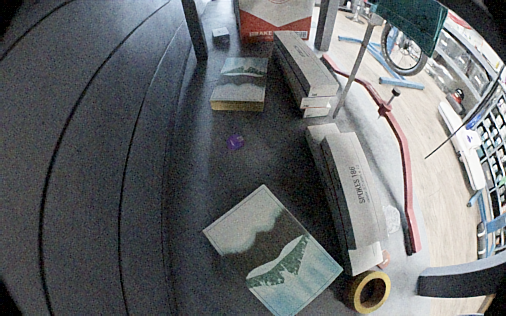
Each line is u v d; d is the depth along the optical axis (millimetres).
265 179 344
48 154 78
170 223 306
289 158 363
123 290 131
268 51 577
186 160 371
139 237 206
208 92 474
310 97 349
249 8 479
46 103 71
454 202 629
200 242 289
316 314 212
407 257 234
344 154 284
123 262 153
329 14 433
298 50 393
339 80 488
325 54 525
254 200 289
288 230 263
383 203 301
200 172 356
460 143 686
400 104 1056
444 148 843
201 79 508
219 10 951
